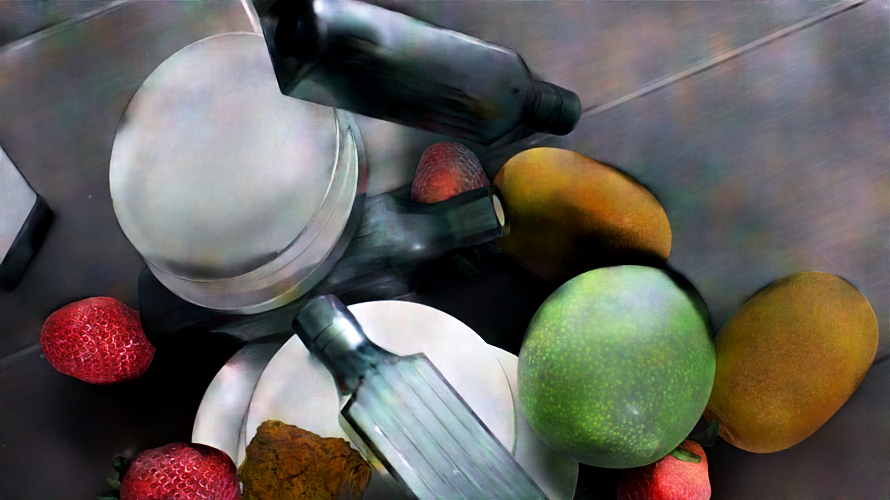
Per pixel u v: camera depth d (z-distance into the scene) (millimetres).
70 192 684
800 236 642
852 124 662
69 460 630
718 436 609
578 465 579
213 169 601
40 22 725
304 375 582
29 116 703
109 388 642
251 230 589
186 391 638
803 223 645
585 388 529
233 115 603
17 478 629
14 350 654
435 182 630
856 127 661
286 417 576
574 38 694
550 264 604
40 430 637
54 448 633
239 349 633
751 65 679
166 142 611
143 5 723
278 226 585
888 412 607
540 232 597
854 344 574
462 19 703
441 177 630
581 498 604
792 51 680
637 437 533
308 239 586
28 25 724
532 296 642
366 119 686
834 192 649
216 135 604
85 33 720
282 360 586
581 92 681
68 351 606
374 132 682
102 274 665
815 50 679
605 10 698
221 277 589
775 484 599
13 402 643
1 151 623
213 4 720
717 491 600
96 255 669
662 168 662
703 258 642
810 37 682
